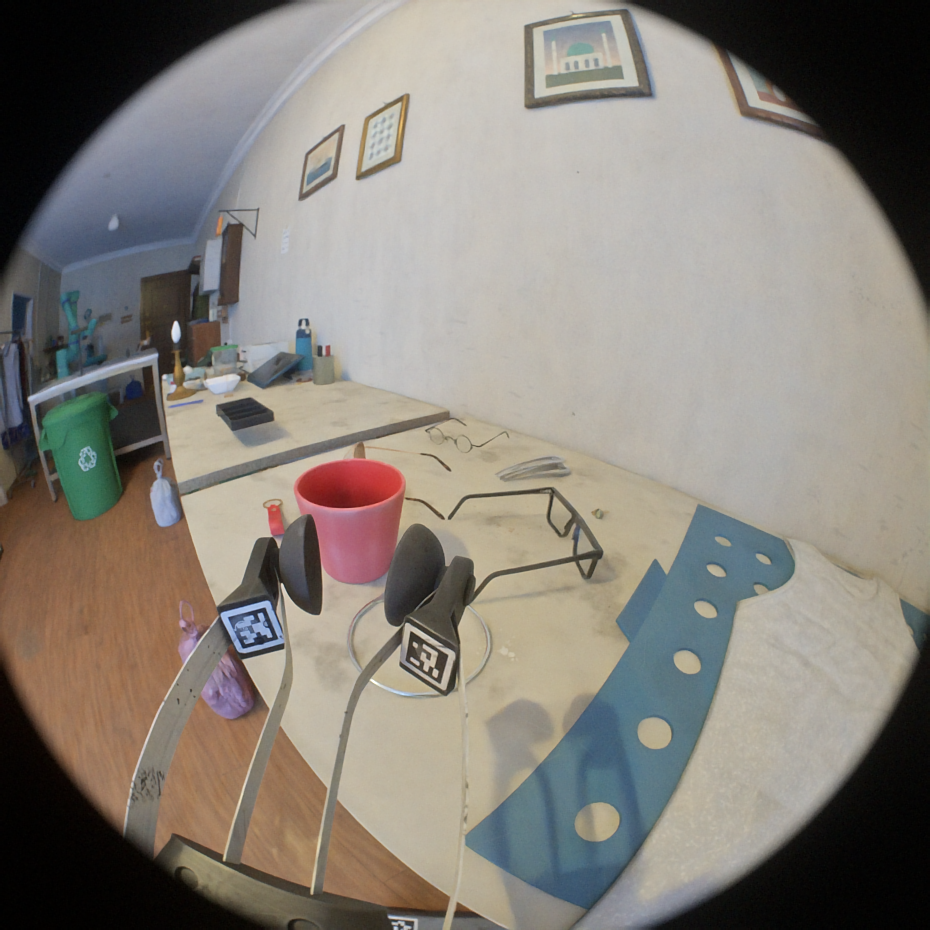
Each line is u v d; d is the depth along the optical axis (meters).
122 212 1.913
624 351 0.599
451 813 0.145
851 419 0.309
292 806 0.524
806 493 0.403
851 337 0.271
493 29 0.392
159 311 4.338
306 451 0.671
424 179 0.775
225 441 0.664
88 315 2.784
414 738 0.197
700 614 0.296
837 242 0.220
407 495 0.514
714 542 0.417
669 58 0.220
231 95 0.936
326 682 0.232
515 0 0.272
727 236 0.383
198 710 0.700
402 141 0.764
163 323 4.498
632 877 0.077
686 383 0.533
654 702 0.212
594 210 0.534
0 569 0.610
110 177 1.071
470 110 0.593
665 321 0.526
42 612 0.650
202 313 3.234
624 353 0.600
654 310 0.533
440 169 0.730
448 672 0.093
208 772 0.523
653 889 0.061
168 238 3.695
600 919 0.051
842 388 0.312
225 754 0.602
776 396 0.416
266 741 0.062
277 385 1.172
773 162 0.236
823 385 0.341
